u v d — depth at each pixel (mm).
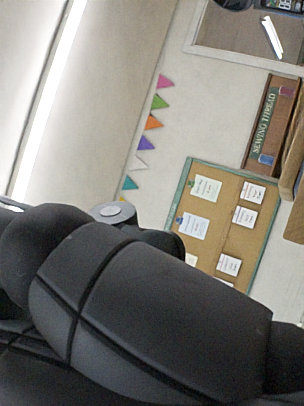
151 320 72
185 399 65
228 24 4894
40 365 76
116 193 3437
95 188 3143
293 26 7795
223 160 3109
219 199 3091
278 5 569
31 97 2282
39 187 2582
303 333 76
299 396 64
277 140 2943
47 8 2155
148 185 3333
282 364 69
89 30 2518
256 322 74
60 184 2759
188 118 3236
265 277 2935
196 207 3156
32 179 2503
